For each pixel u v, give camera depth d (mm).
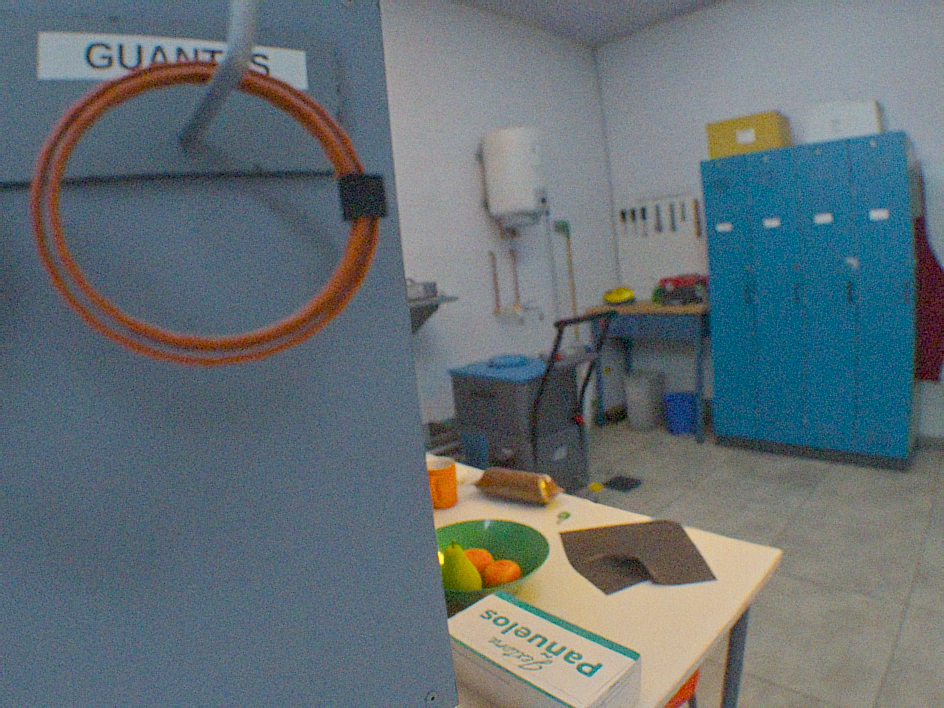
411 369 273
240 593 216
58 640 166
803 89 2903
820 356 2706
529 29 3520
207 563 207
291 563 232
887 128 2577
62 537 170
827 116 2529
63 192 167
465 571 778
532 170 3034
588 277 3990
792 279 2766
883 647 1323
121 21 170
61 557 169
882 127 2409
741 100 3228
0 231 154
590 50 3983
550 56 3668
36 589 162
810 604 1625
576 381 2625
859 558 1814
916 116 2436
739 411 3136
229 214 210
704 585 757
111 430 183
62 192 167
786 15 2860
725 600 709
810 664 1348
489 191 3152
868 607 1523
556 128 3719
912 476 2369
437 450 2379
